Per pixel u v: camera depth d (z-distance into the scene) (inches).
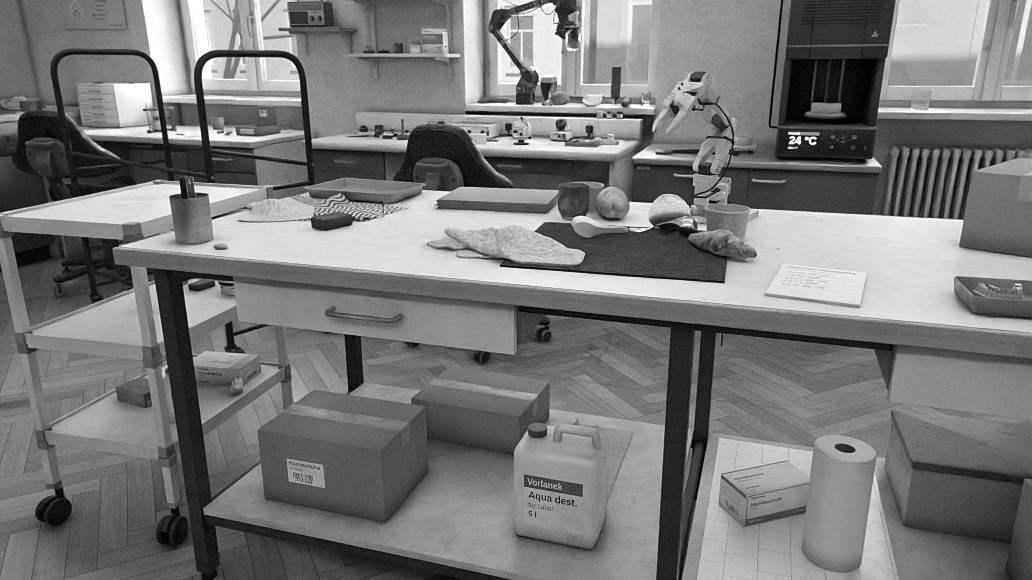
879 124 155.90
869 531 69.04
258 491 75.26
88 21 199.02
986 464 67.39
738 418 108.10
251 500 73.76
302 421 73.26
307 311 61.58
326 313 59.24
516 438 80.99
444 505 72.78
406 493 73.93
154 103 200.52
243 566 77.13
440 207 80.33
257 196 89.48
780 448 83.33
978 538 68.22
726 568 63.96
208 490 73.24
